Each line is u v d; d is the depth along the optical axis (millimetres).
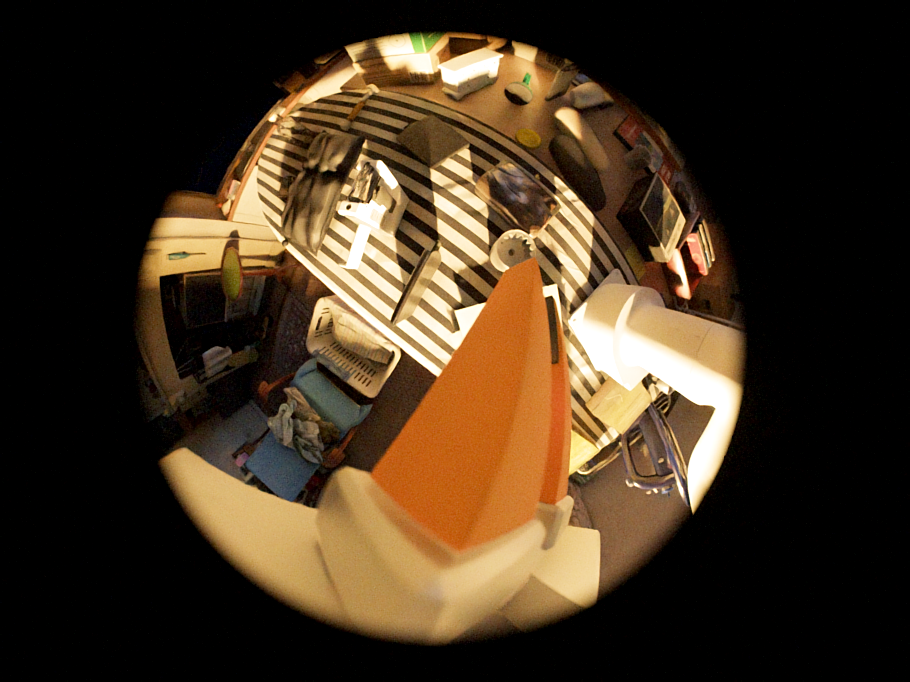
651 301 131
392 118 154
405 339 274
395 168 189
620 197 181
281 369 1408
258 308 1033
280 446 966
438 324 260
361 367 1201
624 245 214
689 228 109
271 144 160
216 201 414
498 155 166
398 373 1211
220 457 936
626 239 209
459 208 203
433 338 268
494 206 185
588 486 804
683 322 75
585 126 117
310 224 197
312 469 1024
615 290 167
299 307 1148
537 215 166
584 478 827
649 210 133
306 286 1091
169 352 365
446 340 266
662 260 164
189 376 590
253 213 595
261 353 1402
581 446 278
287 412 843
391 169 190
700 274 131
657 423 220
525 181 163
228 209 423
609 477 719
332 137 143
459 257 226
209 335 909
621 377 169
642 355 125
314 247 219
